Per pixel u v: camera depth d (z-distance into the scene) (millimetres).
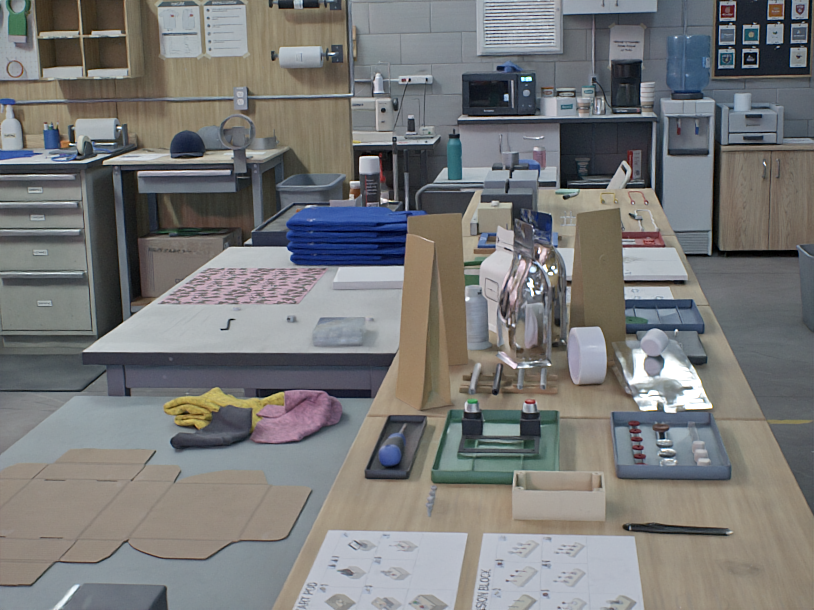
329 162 6874
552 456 1982
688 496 1815
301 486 2232
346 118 6815
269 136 6881
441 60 8826
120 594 1658
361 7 8813
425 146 8385
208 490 2224
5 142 6939
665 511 1763
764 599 1495
